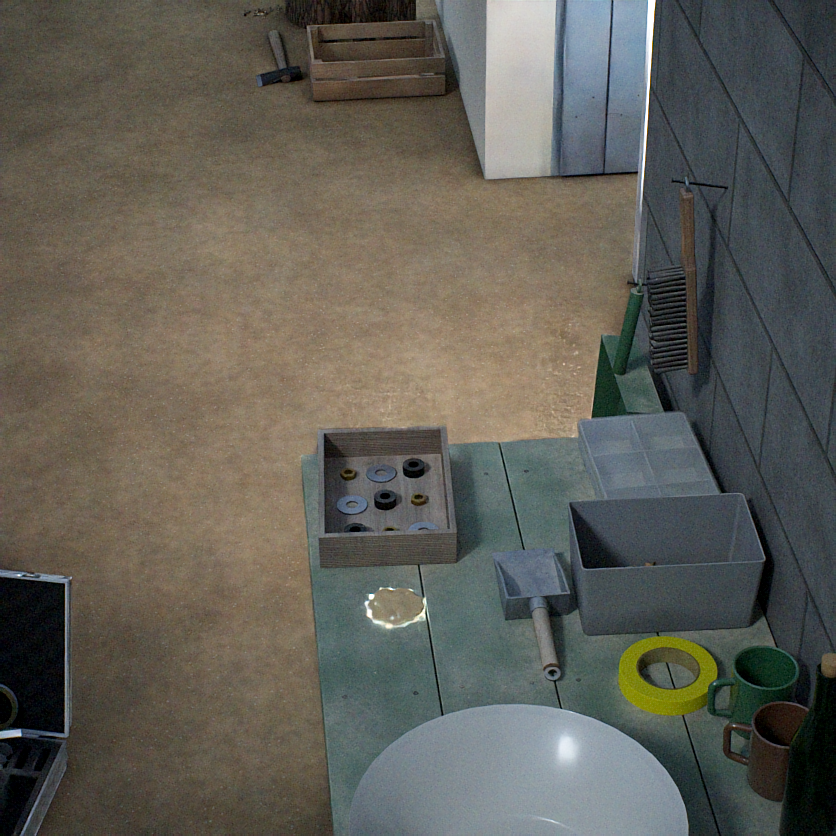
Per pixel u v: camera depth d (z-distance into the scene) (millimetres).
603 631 2573
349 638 2578
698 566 2513
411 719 2449
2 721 3574
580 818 2279
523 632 2586
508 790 2300
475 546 2739
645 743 2412
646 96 4674
